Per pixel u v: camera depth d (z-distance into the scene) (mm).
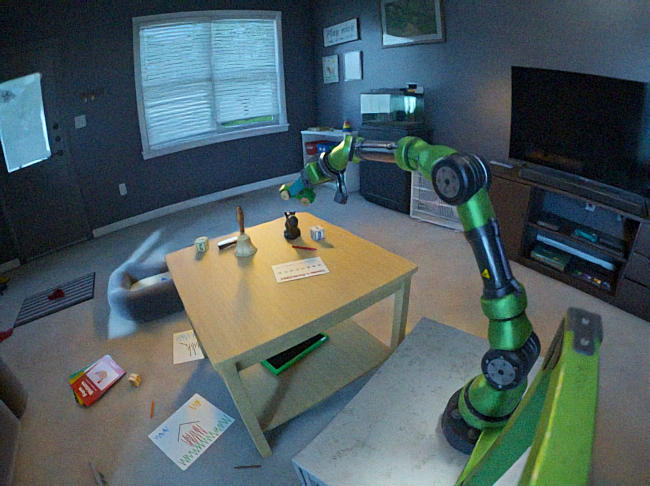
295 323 688
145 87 2442
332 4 2826
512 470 404
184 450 794
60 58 1751
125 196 2679
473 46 1861
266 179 3641
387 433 543
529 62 1566
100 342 1244
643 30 867
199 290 818
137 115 2484
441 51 2103
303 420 946
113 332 1327
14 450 523
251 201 3183
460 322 1355
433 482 423
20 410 669
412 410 590
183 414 935
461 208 425
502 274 406
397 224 2445
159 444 797
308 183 758
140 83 2367
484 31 1729
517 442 213
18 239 1990
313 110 3693
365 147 608
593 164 1292
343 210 2785
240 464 772
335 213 2726
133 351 1217
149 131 2641
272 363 1008
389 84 2679
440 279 1701
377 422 571
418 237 2213
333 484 443
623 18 926
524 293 399
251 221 2660
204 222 2714
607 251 1228
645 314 1045
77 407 858
